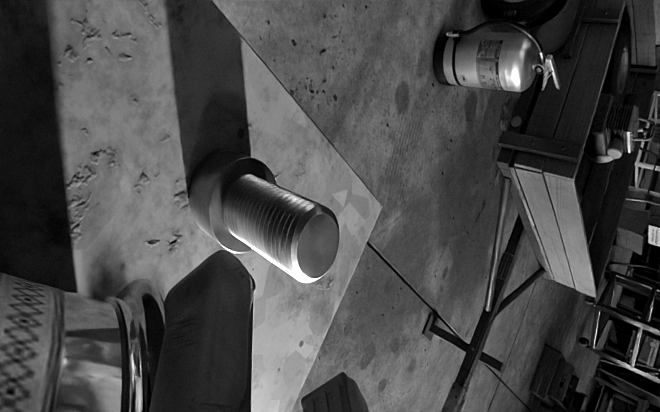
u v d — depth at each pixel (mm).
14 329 71
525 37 1408
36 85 113
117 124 133
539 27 1514
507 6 1665
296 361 213
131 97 134
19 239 117
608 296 4560
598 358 6087
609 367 6596
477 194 2152
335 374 1629
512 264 1889
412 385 2072
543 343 3601
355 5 1333
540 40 1559
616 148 1767
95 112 127
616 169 2216
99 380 76
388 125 1560
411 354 2002
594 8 1536
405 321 1905
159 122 143
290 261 117
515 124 1579
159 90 140
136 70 133
